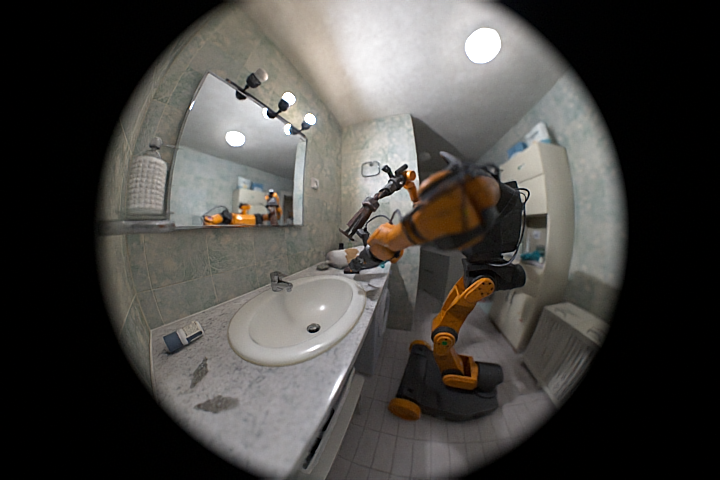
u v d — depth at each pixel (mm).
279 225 638
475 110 846
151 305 126
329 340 278
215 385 96
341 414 268
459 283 586
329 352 248
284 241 707
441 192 184
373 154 1258
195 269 280
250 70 322
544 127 423
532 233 831
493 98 636
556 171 426
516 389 299
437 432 266
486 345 772
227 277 393
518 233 332
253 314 336
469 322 1145
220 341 198
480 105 767
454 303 486
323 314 567
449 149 1675
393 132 1171
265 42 302
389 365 818
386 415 424
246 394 108
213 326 234
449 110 948
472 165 172
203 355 140
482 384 351
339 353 247
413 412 359
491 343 770
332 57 531
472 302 439
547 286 488
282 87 529
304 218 872
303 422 91
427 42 382
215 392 84
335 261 895
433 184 190
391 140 1185
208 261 328
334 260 897
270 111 483
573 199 374
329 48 462
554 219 468
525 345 518
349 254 849
